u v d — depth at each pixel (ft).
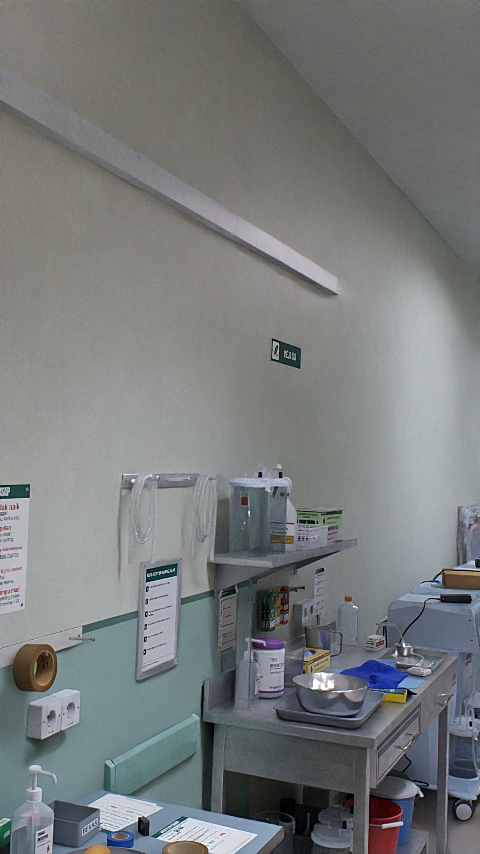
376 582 16.983
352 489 15.498
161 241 9.294
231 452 10.951
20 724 7.332
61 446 7.768
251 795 11.698
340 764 9.732
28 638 7.403
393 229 17.649
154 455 9.237
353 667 12.655
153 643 9.252
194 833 7.364
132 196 8.761
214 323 10.460
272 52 11.903
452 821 14.776
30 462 7.382
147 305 9.056
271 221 11.977
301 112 12.922
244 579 10.453
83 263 8.023
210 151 10.289
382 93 13.427
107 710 8.515
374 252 16.469
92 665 8.268
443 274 21.983
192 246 9.924
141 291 8.945
